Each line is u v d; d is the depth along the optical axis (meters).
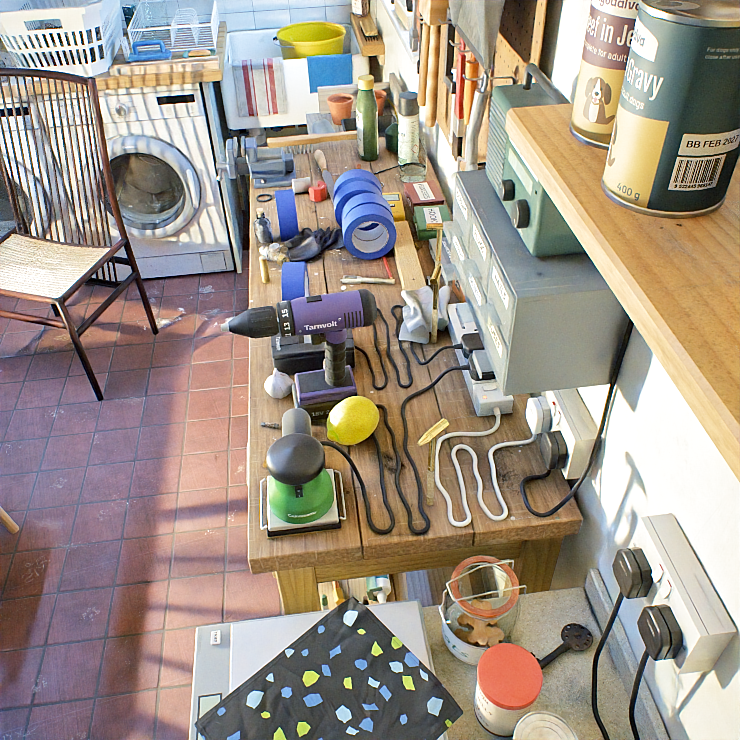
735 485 0.680
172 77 2.545
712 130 0.381
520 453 1.135
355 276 1.509
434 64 1.556
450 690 0.973
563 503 1.034
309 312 1.063
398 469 1.109
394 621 1.001
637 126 0.398
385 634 0.986
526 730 0.833
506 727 0.897
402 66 2.355
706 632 0.699
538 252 0.860
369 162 1.953
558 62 1.003
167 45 2.720
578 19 0.921
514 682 0.869
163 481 2.272
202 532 2.120
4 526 2.160
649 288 0.365
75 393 2.600
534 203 0.831
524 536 1.049
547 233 0.843
